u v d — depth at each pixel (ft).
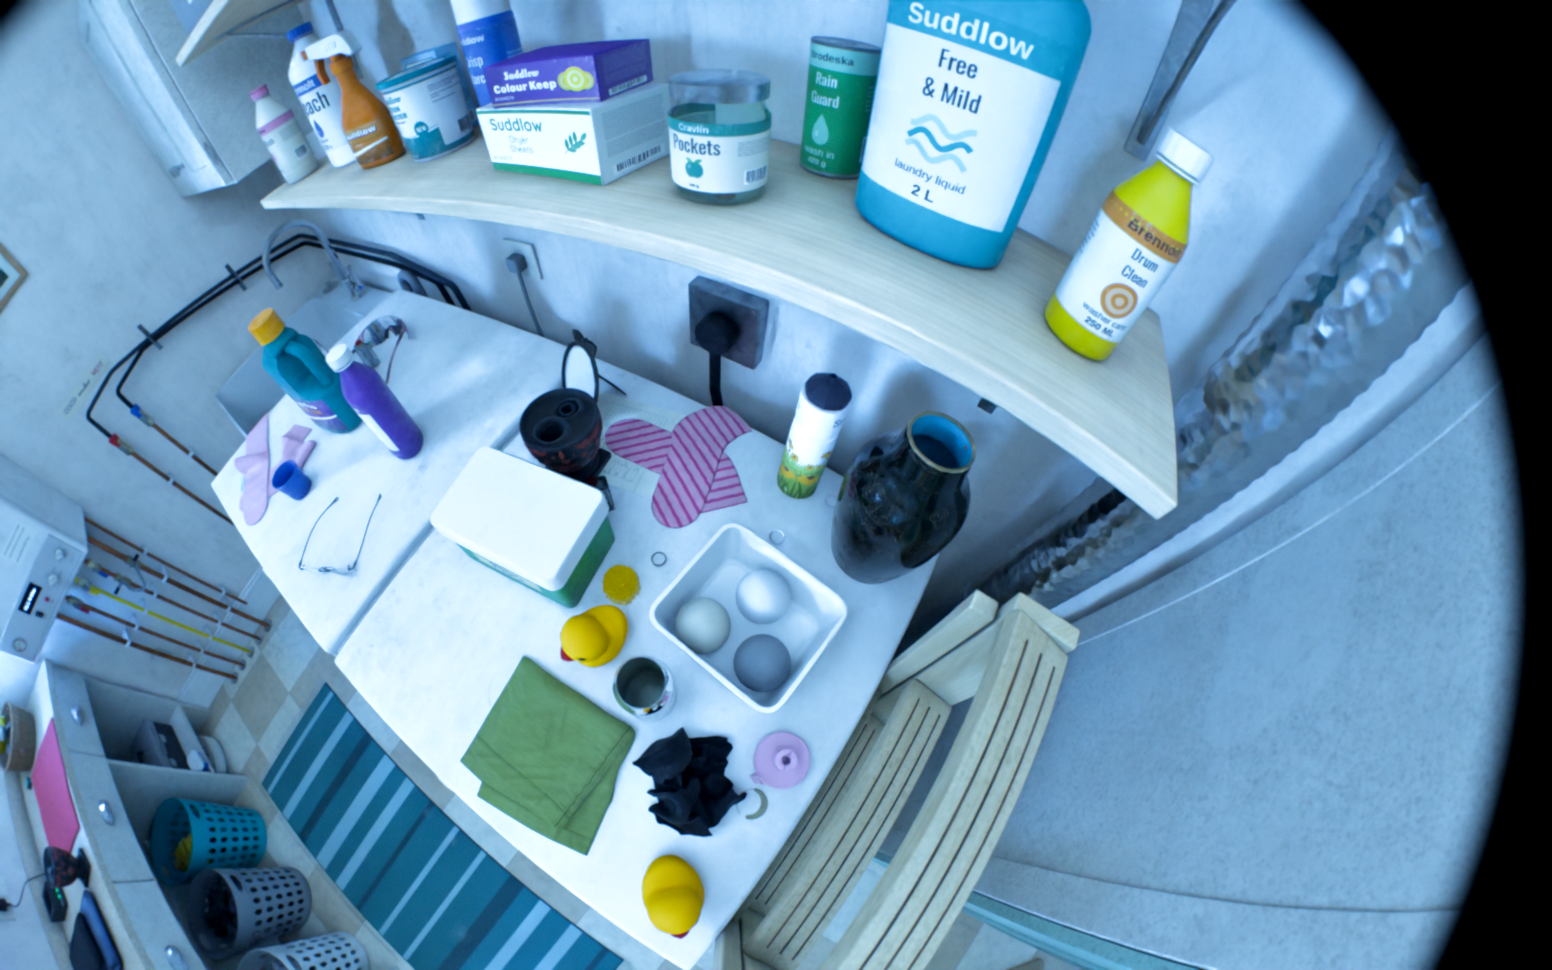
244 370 3.890
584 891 1.676
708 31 0.949
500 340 2.849
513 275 2.807
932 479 1.347
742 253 0.926
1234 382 0.609
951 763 0.941
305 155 1.691
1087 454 0.726
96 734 2.884
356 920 4.288
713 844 1.715
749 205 1.019
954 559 2.556
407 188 1.334
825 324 1.858
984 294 0.852
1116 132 0.550
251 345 3.925
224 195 2.622
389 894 4.403
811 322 1.895
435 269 3.233
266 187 2.944
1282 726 0.580
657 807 1.731
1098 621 1.837
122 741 3.957
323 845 4.628
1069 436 0.730
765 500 2.244
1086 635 1.896
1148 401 0.722
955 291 0.856
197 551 4.482
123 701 3.881
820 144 0.996
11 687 2.291
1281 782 0.512
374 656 2.109
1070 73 0.374
